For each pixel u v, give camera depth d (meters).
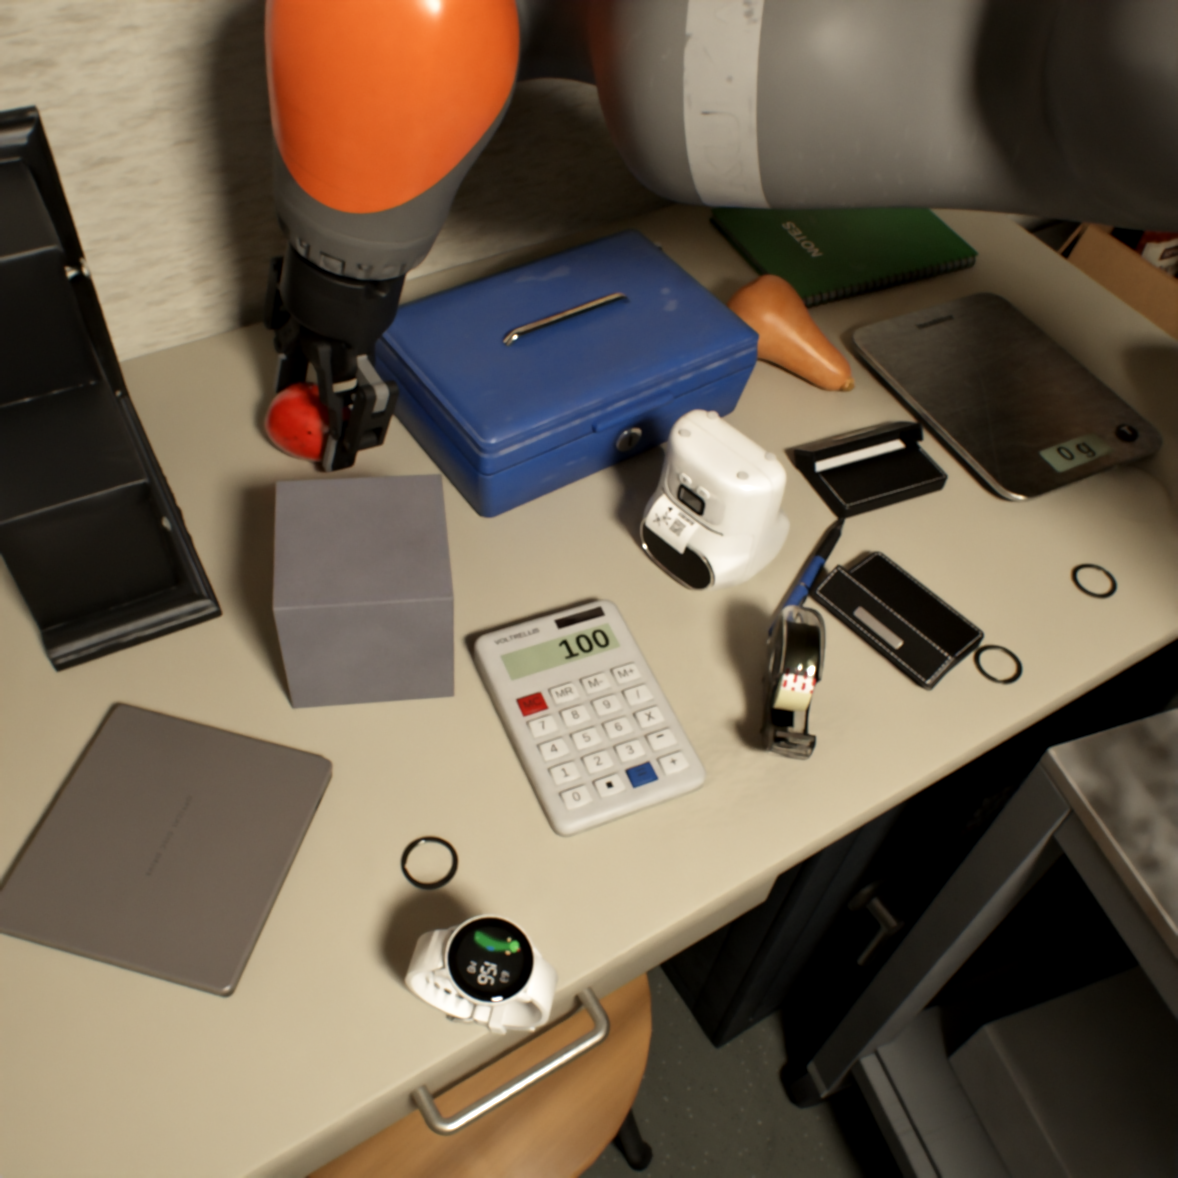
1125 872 0.700
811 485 0.872
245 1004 0.592
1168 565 0.851
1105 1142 0.991
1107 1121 1.002
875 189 0.543
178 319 0.910
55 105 0.747
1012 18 0.517
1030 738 1.056
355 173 0.603
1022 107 0.523
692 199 0.565
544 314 0.843
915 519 0.859
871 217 1.095
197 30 0.762
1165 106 0.425
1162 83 0.418
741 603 0.792
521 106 0.944
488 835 0.664
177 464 0.829
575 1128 0.831
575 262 0.887
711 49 0.495
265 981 0.600
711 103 0.506
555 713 0.702
